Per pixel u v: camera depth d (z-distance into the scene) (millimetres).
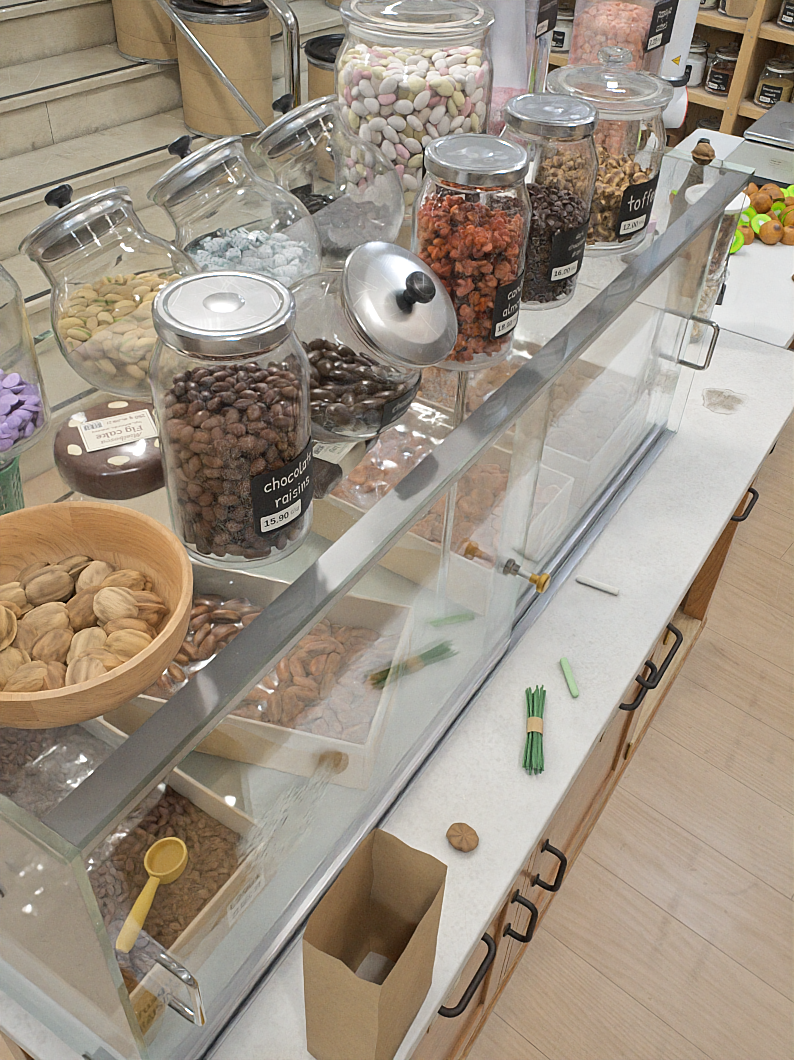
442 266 876
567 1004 1752
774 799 2096
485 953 1373
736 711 2274
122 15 3391
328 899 788
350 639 1235
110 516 671
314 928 784
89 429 780
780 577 2627
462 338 915
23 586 645
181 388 675
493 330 908
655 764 2152
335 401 820
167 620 649
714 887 1936
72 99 3303
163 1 3176
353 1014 785
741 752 2186
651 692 2107
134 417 795
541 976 1788
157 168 3353
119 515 668
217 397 669
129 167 3239
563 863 1391
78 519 674
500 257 896
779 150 2442
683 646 2213
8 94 3160
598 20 1268
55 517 671
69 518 673
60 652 609
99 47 3586
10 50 3353
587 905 1896
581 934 1851
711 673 2359
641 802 2077
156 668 588
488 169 813
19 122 3194
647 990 1776
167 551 654
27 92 3179
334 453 1021
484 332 910
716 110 3845
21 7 3297
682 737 2211
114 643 610
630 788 2102
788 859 1989
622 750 1842
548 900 1758
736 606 2536
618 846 1995
